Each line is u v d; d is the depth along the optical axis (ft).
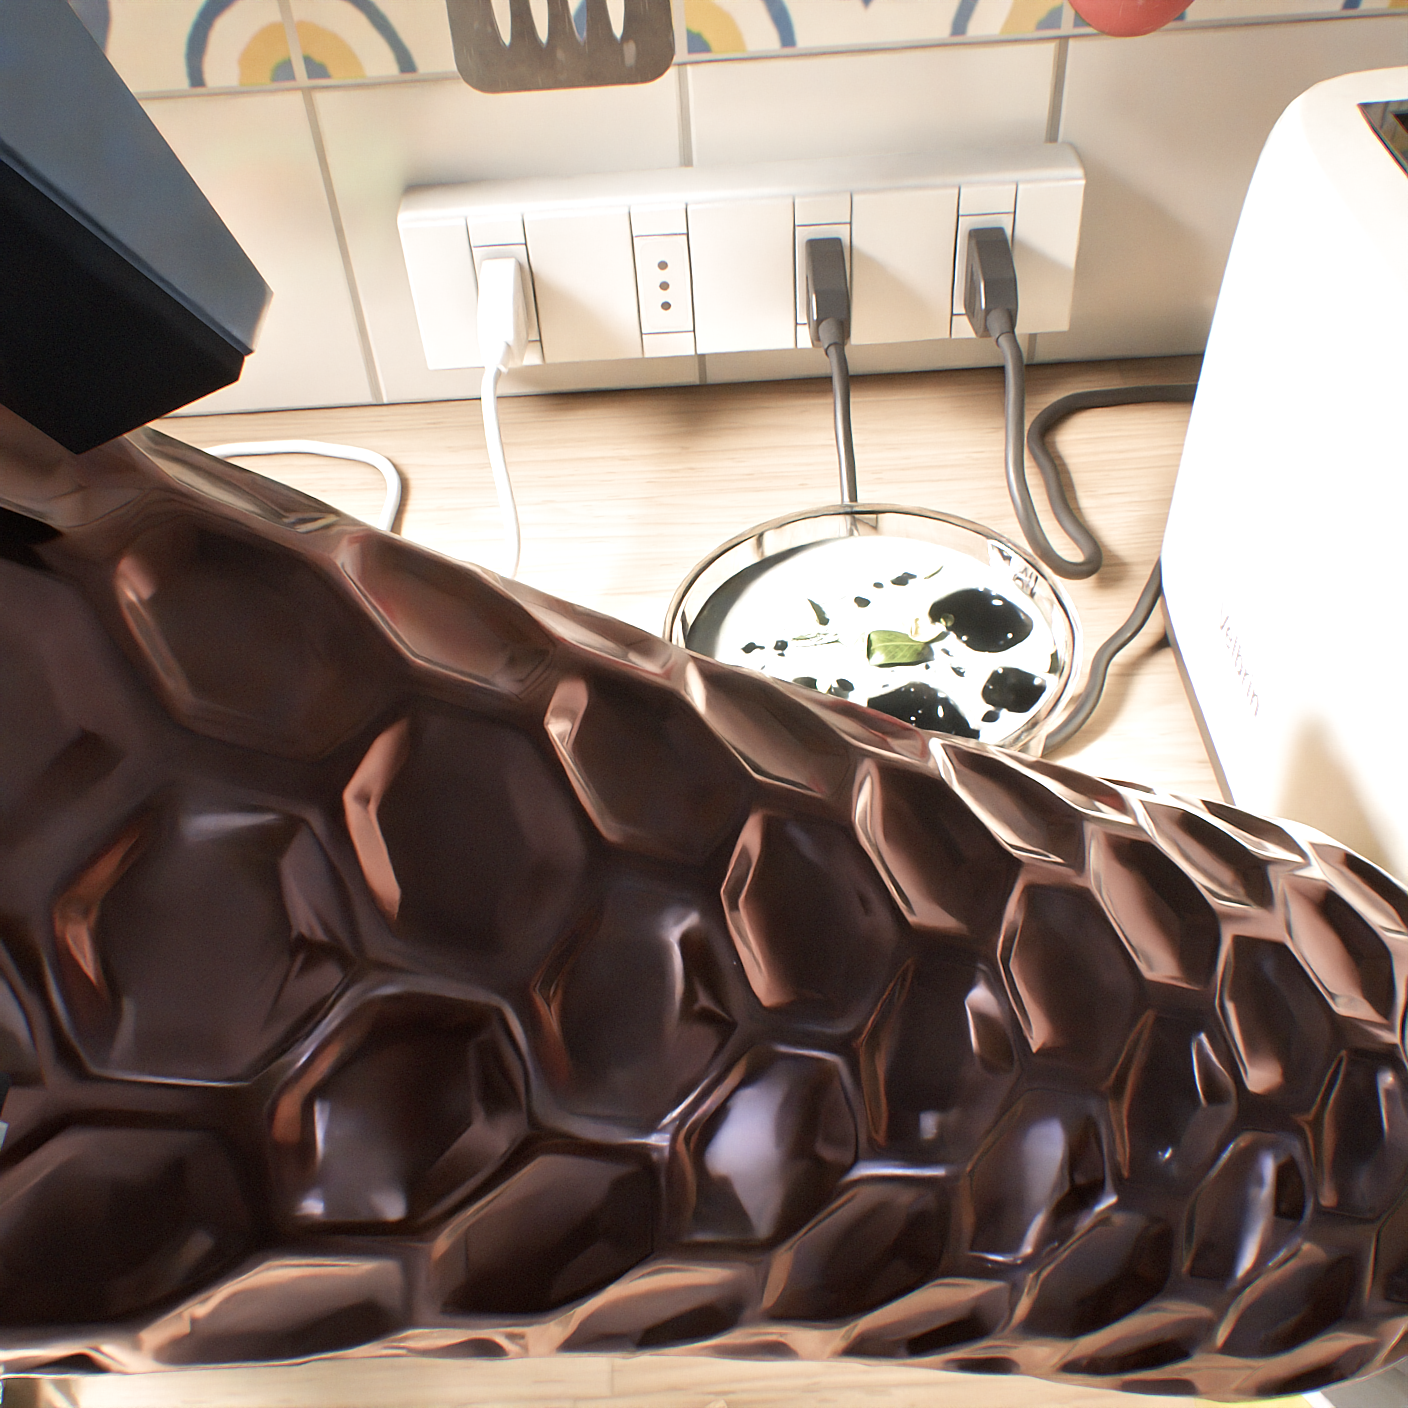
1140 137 2.056
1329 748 1.348
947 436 2.188
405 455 2.236
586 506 2.122
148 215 0.251
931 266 2.072
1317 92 1.493
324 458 2.243
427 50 1.954
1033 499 2.073
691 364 2.289
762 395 2.292
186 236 0.257
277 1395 1.274
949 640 1.195
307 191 2.088
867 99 2.013
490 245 2.041
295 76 1.974
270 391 2.309
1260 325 1.473
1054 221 2.029
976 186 1.998
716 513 2.093
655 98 2.007
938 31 1.948
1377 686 1.251
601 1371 1.272
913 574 1.255
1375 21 1.954
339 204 2.102
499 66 1.756
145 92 1.985
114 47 1.944
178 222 0.256
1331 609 1.327
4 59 0.232
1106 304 2.231
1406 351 1.199
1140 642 1.860
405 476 2.198
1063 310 2.122
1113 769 1.715
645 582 1.997
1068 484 2.092
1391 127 1.422
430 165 2.066
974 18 1.938
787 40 1.953
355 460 2.234
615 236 2.033
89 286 0.246
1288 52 1.980
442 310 2.105
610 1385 1.263
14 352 0.262
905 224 2.028
